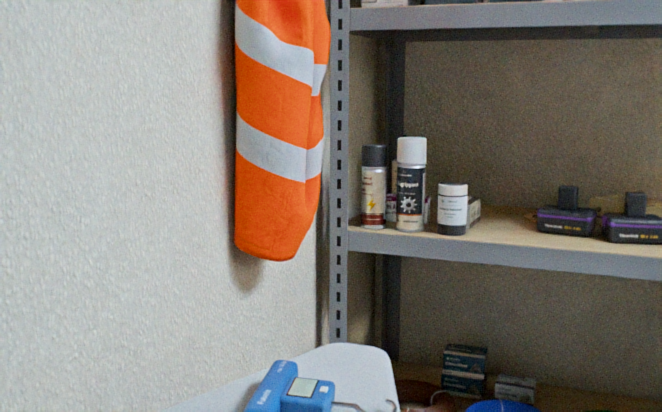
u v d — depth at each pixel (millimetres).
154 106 874
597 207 1414
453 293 1735
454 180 1692
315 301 1426
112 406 833
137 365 875
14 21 658
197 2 950
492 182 1658
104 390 817
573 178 1589
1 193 657
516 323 1687
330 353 922
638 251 1201
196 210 981
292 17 1009
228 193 1063
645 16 1119
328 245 1475
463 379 1582
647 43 1492
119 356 840
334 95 1332
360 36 1581
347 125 1332
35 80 688
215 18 996
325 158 1428
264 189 1029
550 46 1566
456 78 1653
